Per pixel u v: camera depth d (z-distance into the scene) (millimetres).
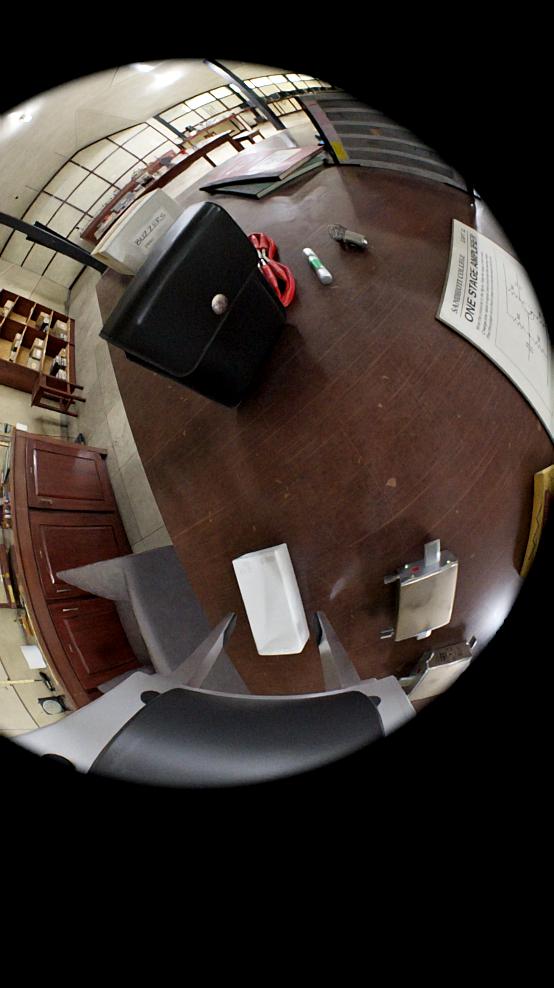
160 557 590
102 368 2484
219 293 122
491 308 51
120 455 1870
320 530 146
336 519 141
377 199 128
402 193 96
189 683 51
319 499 153
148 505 1542
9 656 630
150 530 1481
